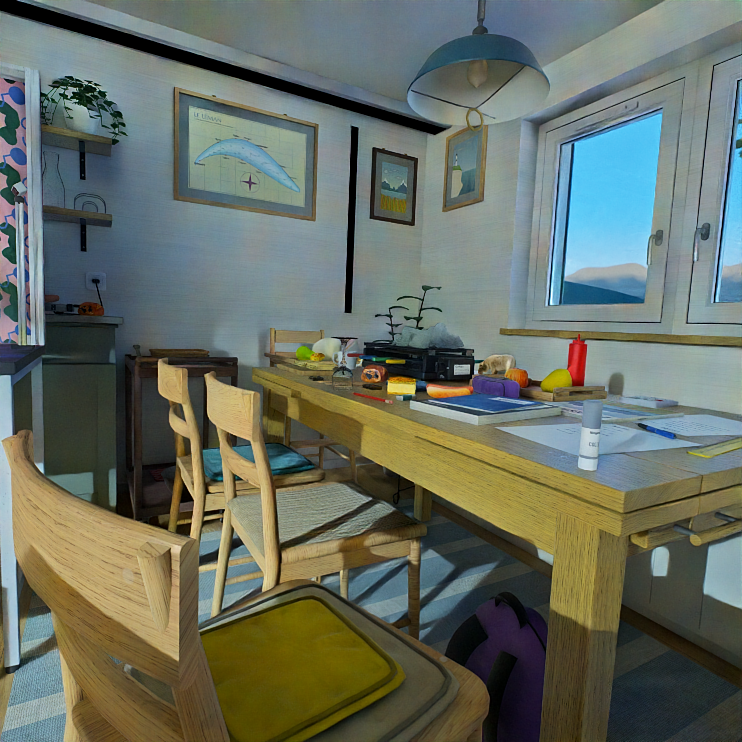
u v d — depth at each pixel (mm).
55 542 371
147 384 2572
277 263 2850
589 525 668
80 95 2193
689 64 1951
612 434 929
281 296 2883
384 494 2713
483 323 2812
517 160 2575
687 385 1849
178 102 2485
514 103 1509
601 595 676
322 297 3013
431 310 3243
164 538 310
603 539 664
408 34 2198
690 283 1961
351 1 1989
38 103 1724
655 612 1603
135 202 2457
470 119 1591
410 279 3318
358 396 1287
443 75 1483
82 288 2383
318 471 1592
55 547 371
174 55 2333
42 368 1966
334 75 2588
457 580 1810
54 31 2224
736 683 1334
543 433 911
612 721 1179
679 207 1990
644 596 1605
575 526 688
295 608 763
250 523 1167
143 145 2448
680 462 743
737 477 731
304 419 1596
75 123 2172
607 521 612
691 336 1802
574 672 693
